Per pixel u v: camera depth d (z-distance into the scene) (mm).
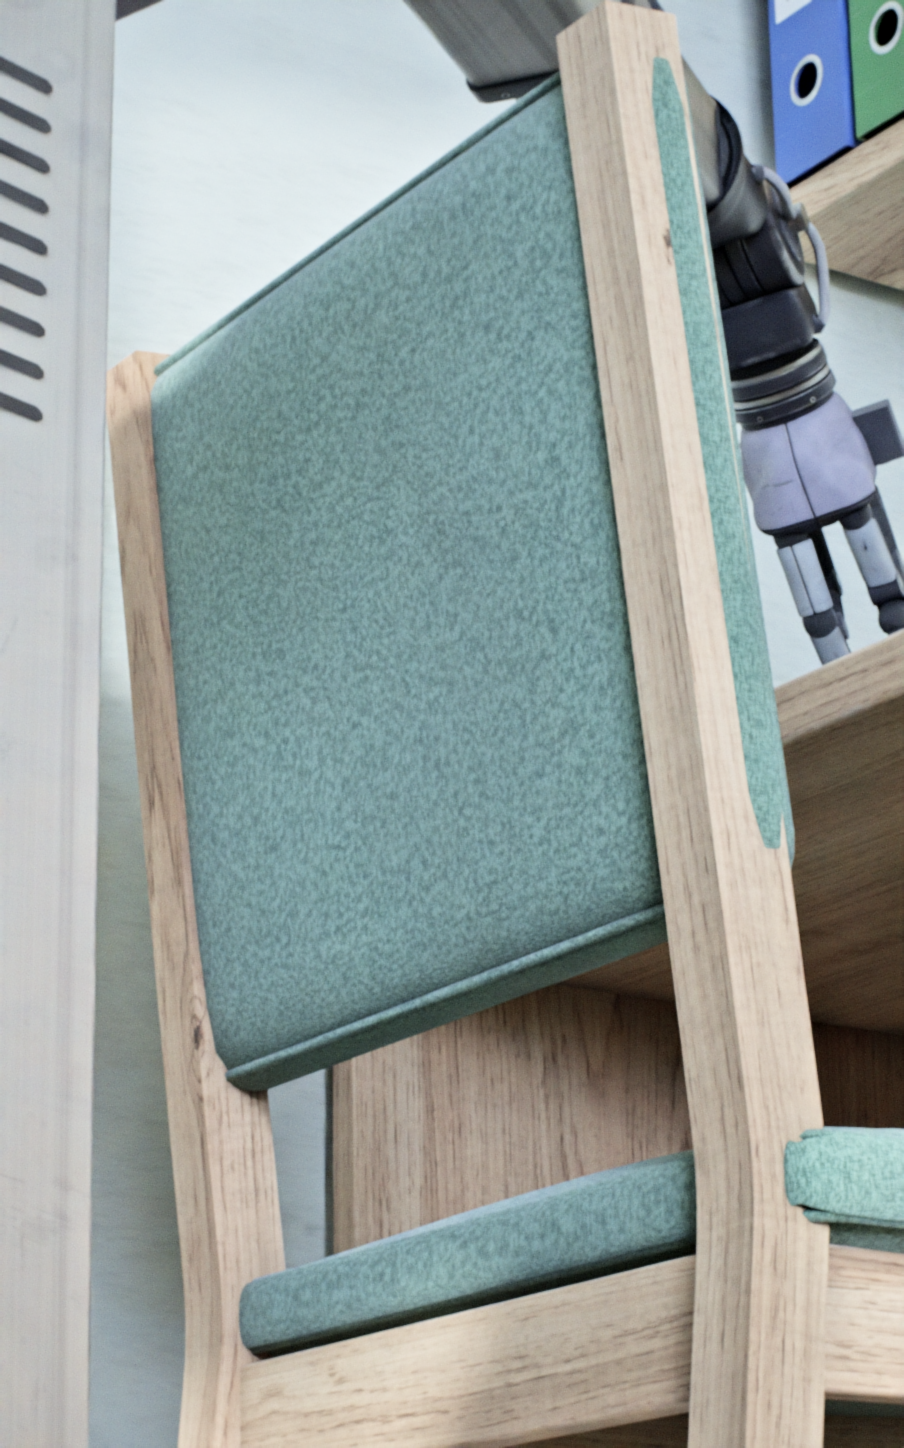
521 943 1416
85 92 879
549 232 1404
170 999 1634
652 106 1376
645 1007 2079
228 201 2111
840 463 1886
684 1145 2069
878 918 1916
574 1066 2040
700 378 1351
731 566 1335
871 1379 1284
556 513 1391
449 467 1454
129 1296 1888
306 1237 1958
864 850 1788
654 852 1341
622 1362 1334
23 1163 790
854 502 1886
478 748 1435
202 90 2122
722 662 1322
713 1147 1290
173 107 2107
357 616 1520
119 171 2073
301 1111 1977
